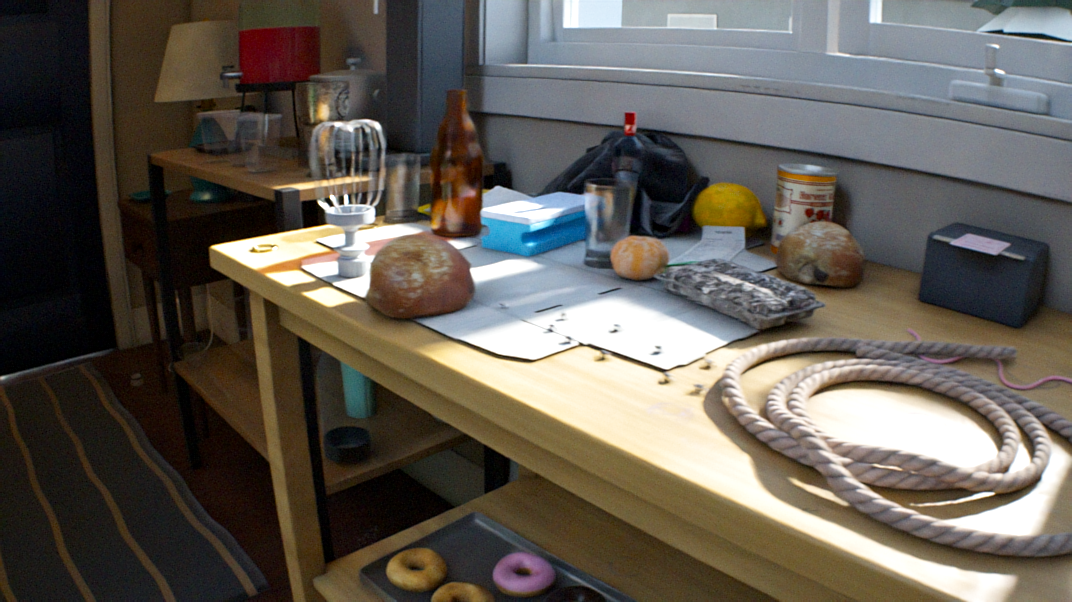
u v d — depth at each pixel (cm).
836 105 88.1
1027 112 74.3
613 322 66.0
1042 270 70.3
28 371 232.2
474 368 56.7
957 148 77.9
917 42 91.0
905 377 53.9
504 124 134.7
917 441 45.8
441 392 58.0
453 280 66.3
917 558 34.1
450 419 69.1
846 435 46.9
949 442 45.5
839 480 39.2
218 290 264.4
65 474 171.8
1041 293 74.8
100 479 171.6
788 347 59.5
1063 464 41.7
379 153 127.9
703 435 47.1
